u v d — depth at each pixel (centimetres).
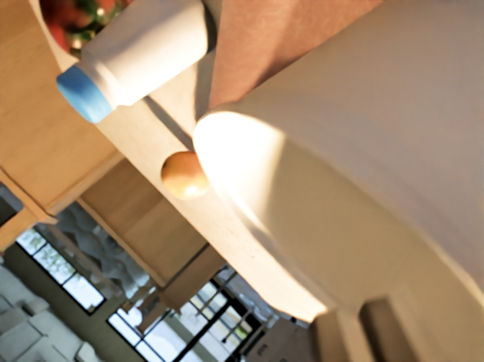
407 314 6.8
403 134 7.0
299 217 14.8
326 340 6.9
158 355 961.5
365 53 8.5
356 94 7.6
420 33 8.5
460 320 11.4
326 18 21.1
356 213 14.9
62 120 241.4
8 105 236.0
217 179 13.4
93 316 935.1
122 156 265.0
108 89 27.9
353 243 14.6
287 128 7.1
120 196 421.7
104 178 420.7
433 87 7.6
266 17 23.0
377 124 7.2
